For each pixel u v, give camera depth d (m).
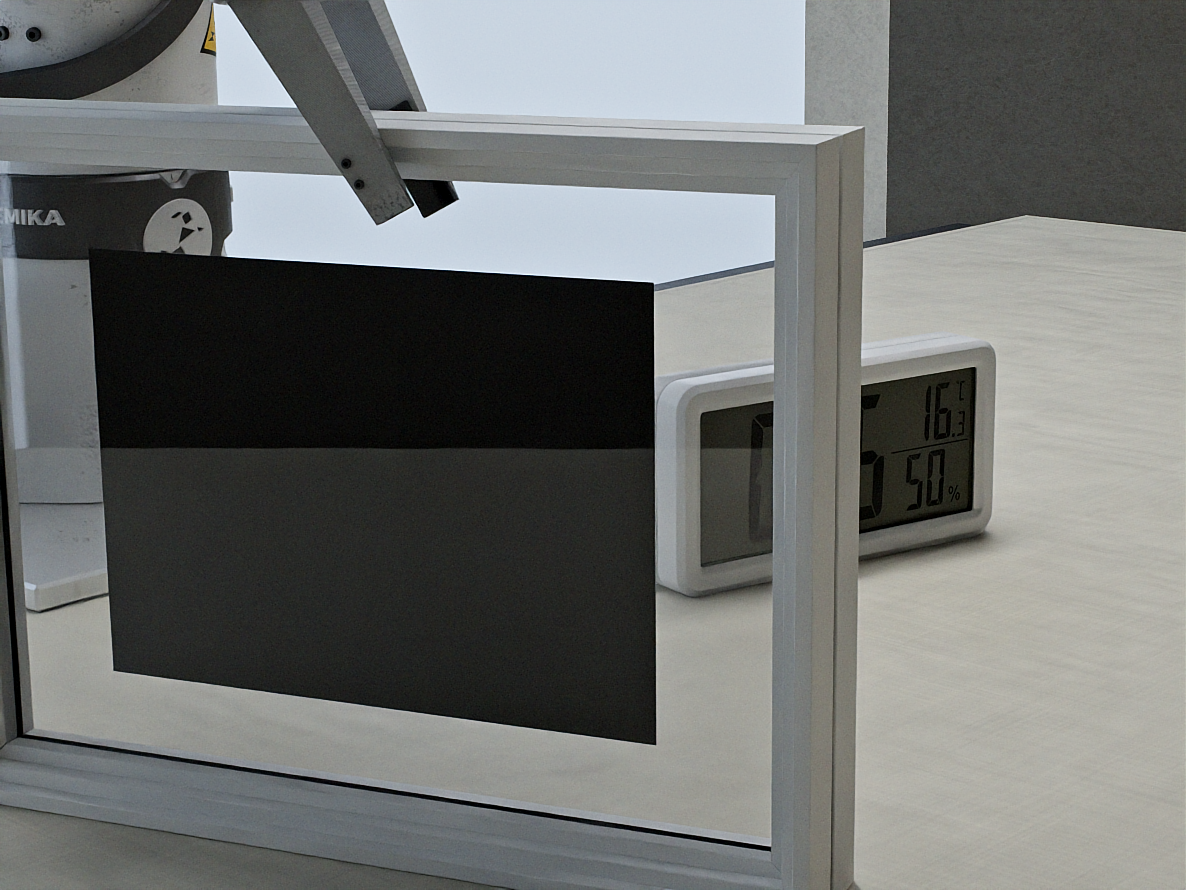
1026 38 2.665
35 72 1.029
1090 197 2.646
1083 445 1.199
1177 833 0.728
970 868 0.705
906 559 1.011
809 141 0.616
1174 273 1.673
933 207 2.787
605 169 0.641
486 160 0.654
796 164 0.620
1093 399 1.297
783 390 0.642
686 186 0.640
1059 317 1.523
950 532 1.031
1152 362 1.388
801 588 0.639
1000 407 1.281
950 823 0.738
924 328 1.493
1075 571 0.991
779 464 0.647
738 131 0.642
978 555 1.015
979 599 0.956
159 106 0.720
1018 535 1.044
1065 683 0.859
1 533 0.758
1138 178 2.603
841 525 0.657
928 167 2.782
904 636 0.912
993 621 0.929
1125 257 1.740
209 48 1.084
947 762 0.787
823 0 2.840
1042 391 1.318
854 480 0.665
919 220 2.804
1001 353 1.417
